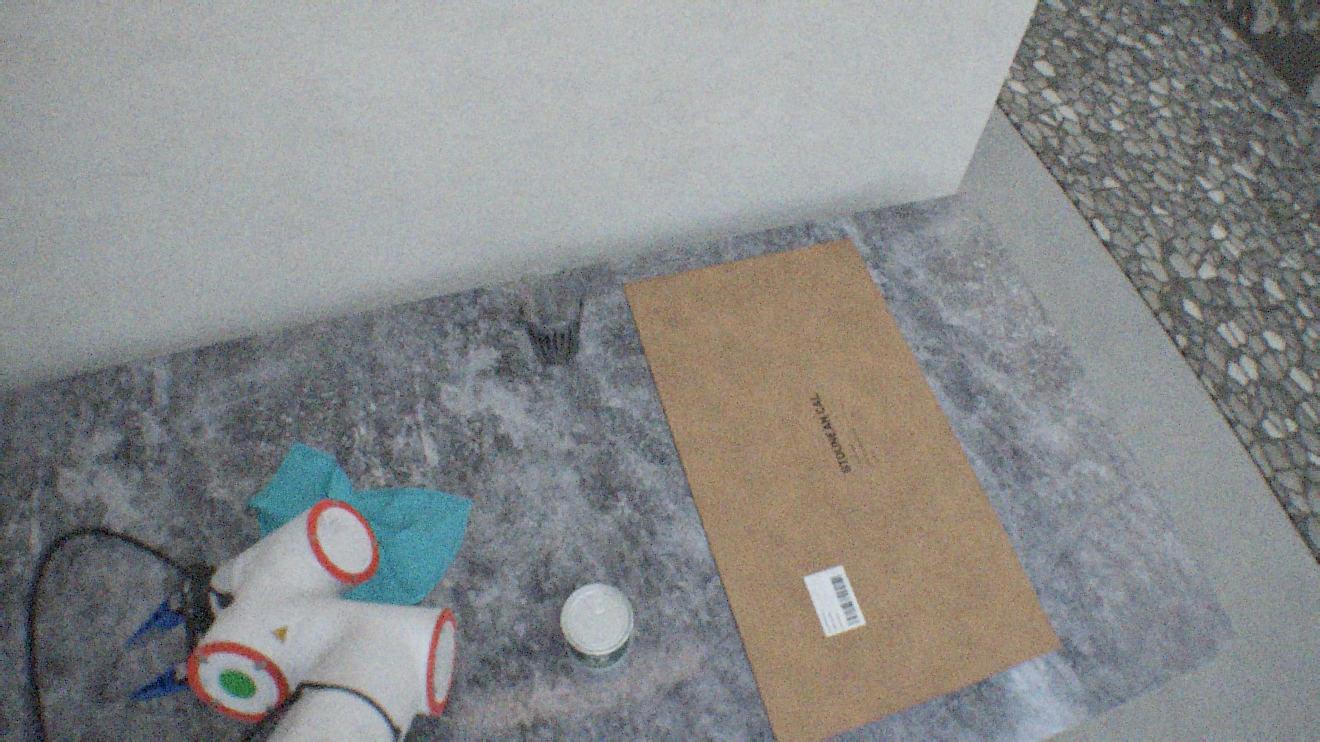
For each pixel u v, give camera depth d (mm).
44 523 949
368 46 940
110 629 886
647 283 1220
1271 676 1690
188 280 1131
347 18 902
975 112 1391
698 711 892
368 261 1224
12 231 957
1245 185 2605
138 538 951
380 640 572
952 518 1038
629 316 1189
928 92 1313
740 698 903
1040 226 2430
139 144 932
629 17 1027
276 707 478
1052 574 1005
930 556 1008
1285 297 2329
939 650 942
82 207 971
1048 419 1134
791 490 1048
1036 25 3023
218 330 1233
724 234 1449
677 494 1039
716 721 887
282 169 1038
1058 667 938
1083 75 2866
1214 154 2682
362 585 942
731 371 1143
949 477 1071
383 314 1164
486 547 983
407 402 1087
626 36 1050
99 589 911
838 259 1270
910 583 987
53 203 950
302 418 1062
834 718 892
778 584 978
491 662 907
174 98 902
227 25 857
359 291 1270
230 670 565
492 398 1099
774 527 1018
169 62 865
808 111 1266
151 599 911
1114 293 2301
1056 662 941
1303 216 2545
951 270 1277
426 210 1181
